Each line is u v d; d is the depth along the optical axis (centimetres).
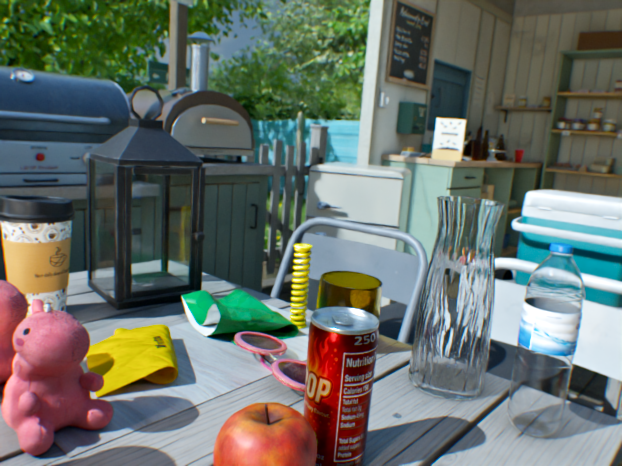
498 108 505.4
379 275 129.4
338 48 1397.1
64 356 40.1
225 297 77.5
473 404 53.5
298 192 356.9
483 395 55.6
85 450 41.3
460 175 354.4
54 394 41.8
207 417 47.5
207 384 53.4
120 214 70.2
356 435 40.0
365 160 366.8
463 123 346.9
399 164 369.0
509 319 103.8
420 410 51.5
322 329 38.6
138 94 244.7
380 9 346.9
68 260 67.8
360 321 41.0
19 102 172.2
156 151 72.8
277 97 1088.1
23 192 171.2
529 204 185.5
